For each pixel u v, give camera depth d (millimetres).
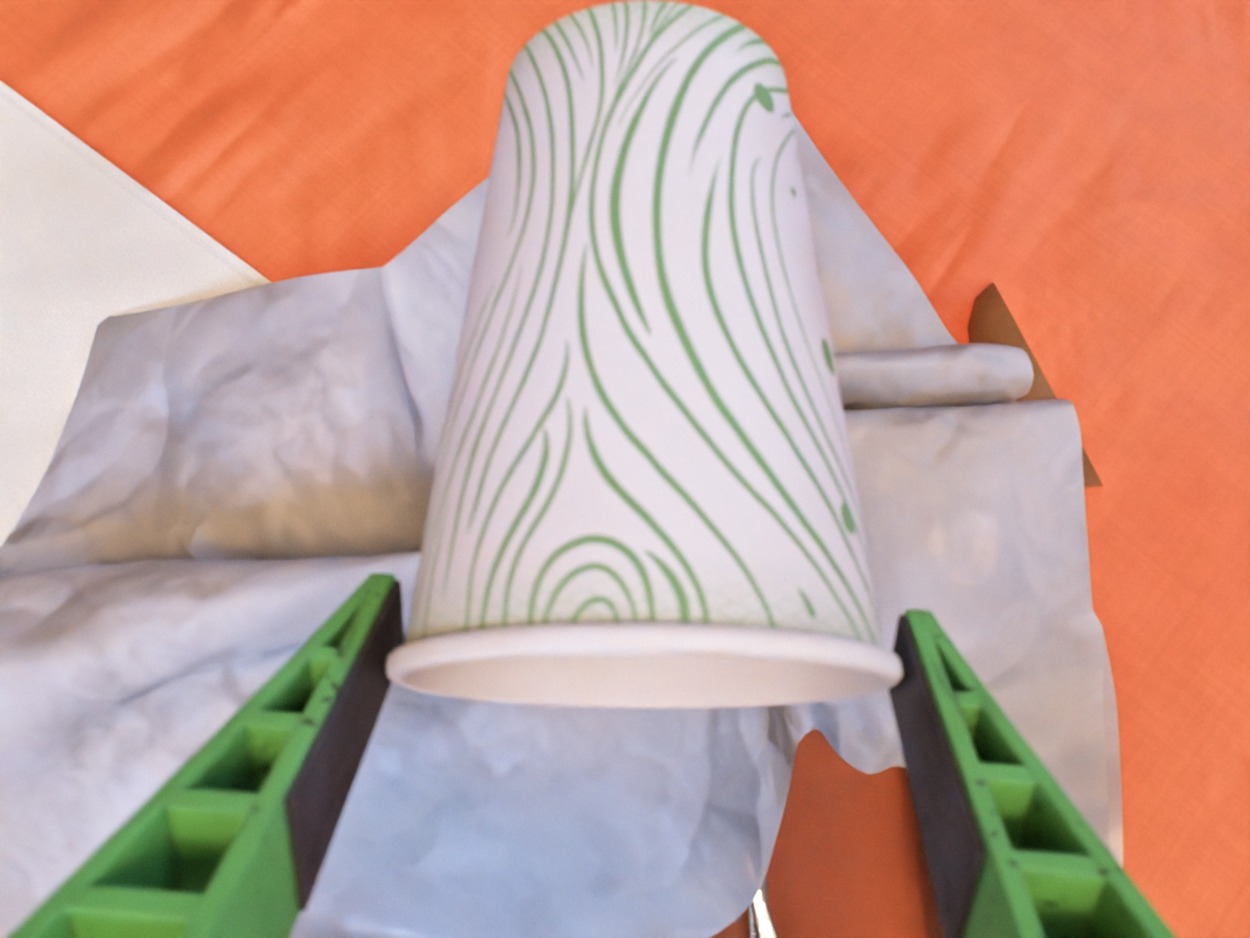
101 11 418
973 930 126
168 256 391
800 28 438
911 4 444
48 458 369
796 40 436
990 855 122
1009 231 420
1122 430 402
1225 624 386
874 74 434
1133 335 413
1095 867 121
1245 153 437
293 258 397
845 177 422
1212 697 379
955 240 418
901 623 169
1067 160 430
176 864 127
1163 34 449
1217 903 361
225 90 413
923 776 149
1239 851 366
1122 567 388
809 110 428
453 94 419
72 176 396
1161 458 400
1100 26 448
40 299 383
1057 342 410
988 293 404
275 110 412
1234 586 390
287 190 404
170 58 414
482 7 430
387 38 423
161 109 409
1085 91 439
